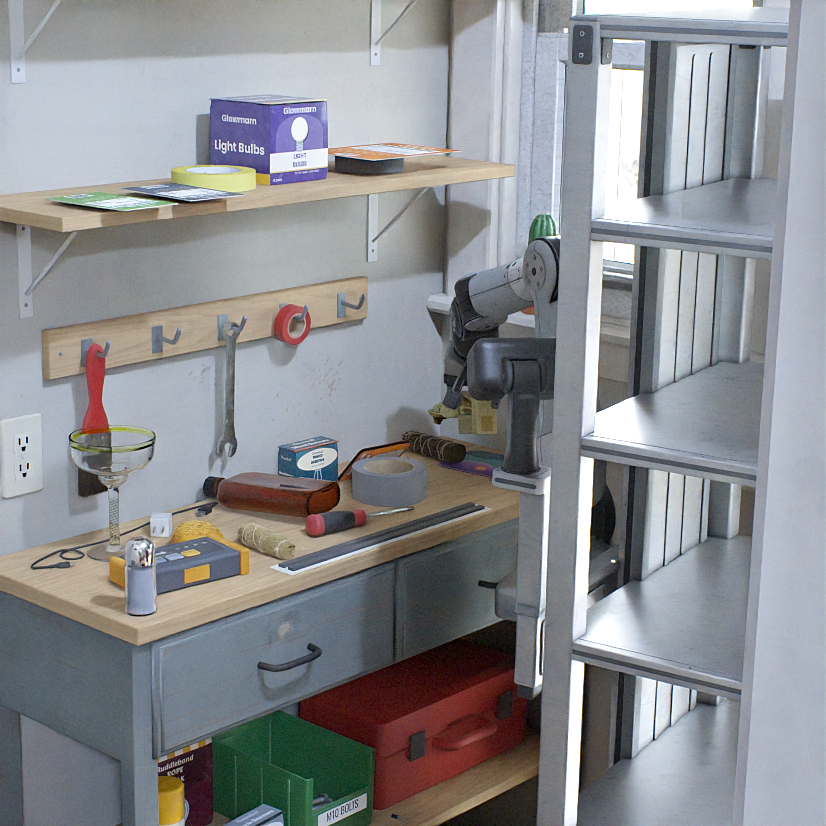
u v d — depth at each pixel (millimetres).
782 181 582
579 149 2099
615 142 6374
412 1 2880
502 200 3080
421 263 3136
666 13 2155
